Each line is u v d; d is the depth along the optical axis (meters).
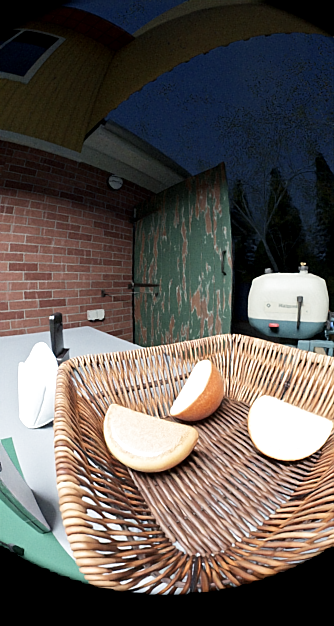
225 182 1.212
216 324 1.351
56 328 0.363
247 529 0.065
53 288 1.442
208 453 0.181
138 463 0.131
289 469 0.128
